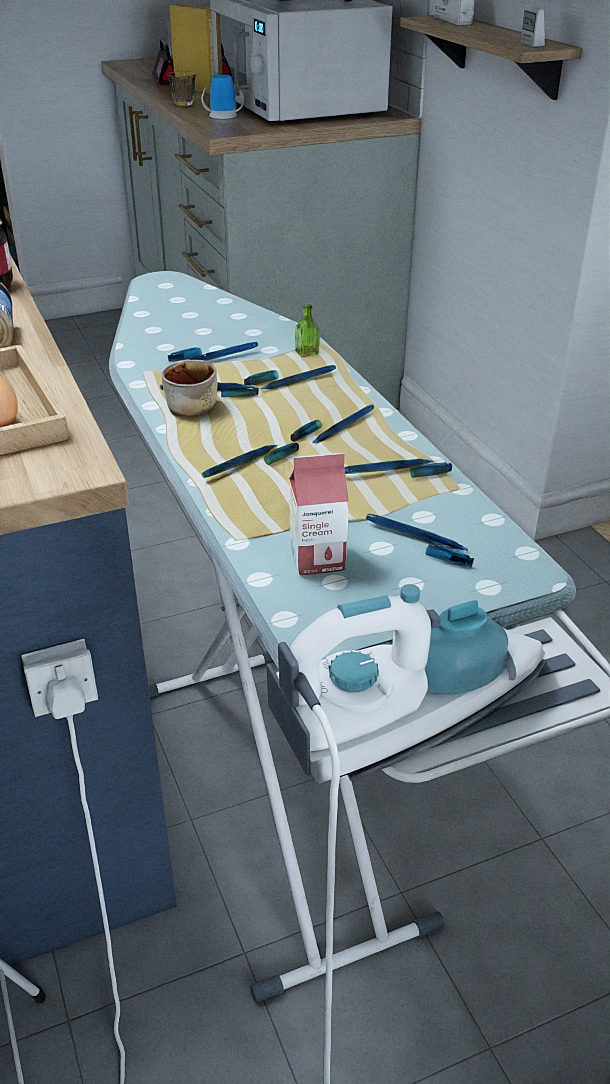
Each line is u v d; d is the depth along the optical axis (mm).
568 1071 1484
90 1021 1546
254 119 2663
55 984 1596
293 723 835
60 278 3766
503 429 2658
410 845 1818
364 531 1125
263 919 1693
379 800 1903
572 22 2039
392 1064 1492
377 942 1630
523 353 2486
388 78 2645
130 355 1508
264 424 1330
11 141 3432
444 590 1037
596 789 1926
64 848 1514
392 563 1075
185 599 2408
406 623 828
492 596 1029
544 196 2260
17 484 1148
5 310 1408
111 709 1392
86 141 3530
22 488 1141
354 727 830
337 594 1031
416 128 2692
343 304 2908
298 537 1026
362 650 898
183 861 1789
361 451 1269
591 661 978
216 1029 1536
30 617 1247
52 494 1131
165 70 3001
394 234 2846
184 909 1708
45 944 1626
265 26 2459
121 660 1348
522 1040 1522
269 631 986
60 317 3832
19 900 1539
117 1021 1511
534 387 2475
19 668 1286
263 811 1881
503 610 1014
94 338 3674
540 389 2452
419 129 2697
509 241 2430
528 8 2029
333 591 1035
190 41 2892
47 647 1285
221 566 1088
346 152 2650
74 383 1363
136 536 2626
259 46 2525
